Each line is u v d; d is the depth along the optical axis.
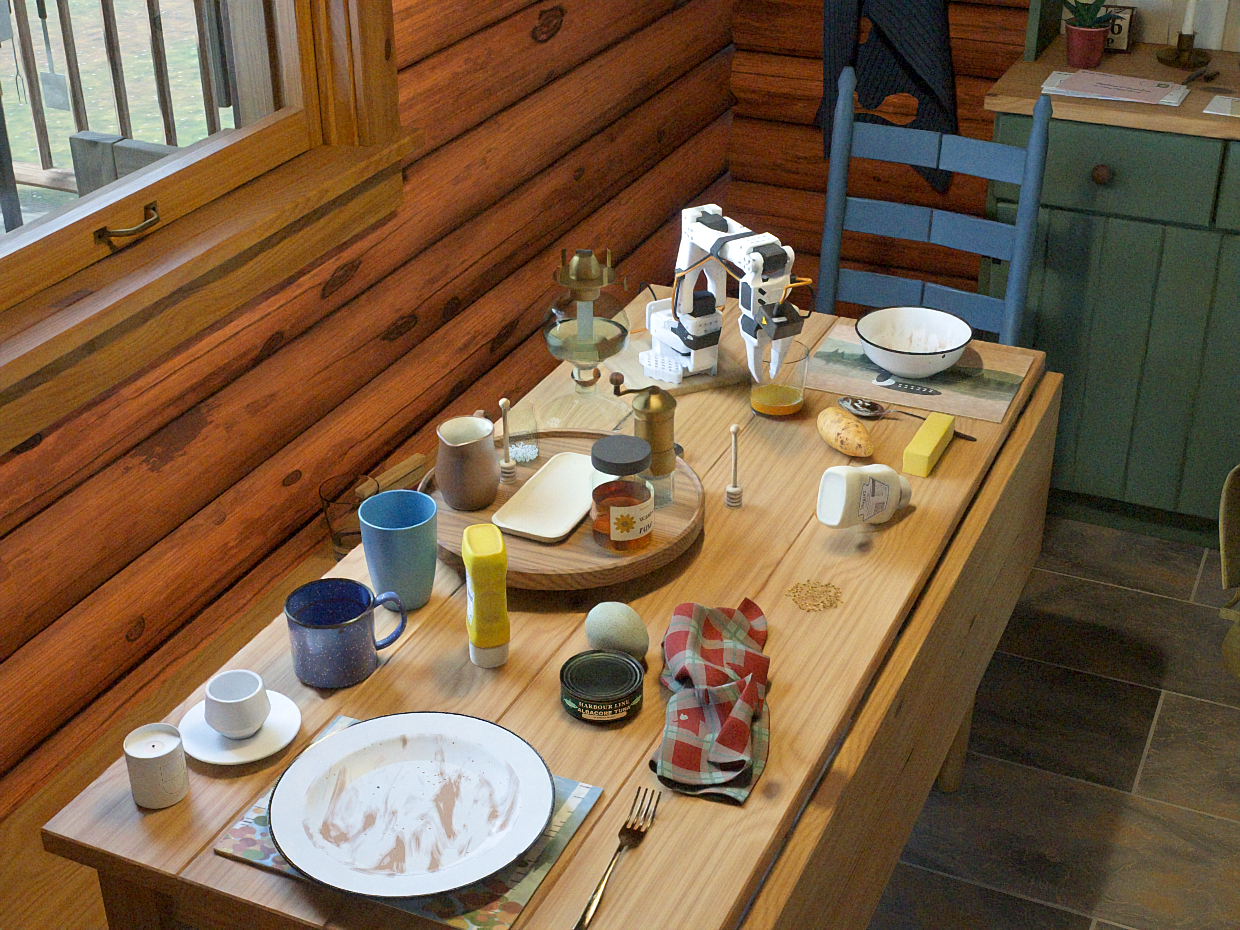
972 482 2.135
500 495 2.032
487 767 1.631
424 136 2.581
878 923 2.512
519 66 2.935
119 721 2.211
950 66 3.554
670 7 3.521
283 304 2.423
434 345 2.885
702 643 1.752
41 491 2.039
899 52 3.665
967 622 2.127
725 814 1.592
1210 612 3.214
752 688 1.705
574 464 2.083
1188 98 3.083
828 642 1.833
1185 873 2.599
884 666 1.844
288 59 2.433
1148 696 2.987
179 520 2.328
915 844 2.660
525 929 1.464
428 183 2.739
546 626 1.863
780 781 1.633
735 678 1.722
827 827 1.629
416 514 1.903
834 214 2.996
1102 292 3.202
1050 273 3.228
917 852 2.644
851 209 3.002
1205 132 2.981
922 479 2.140
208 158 2.279
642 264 3.630
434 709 1.735
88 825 1.585
